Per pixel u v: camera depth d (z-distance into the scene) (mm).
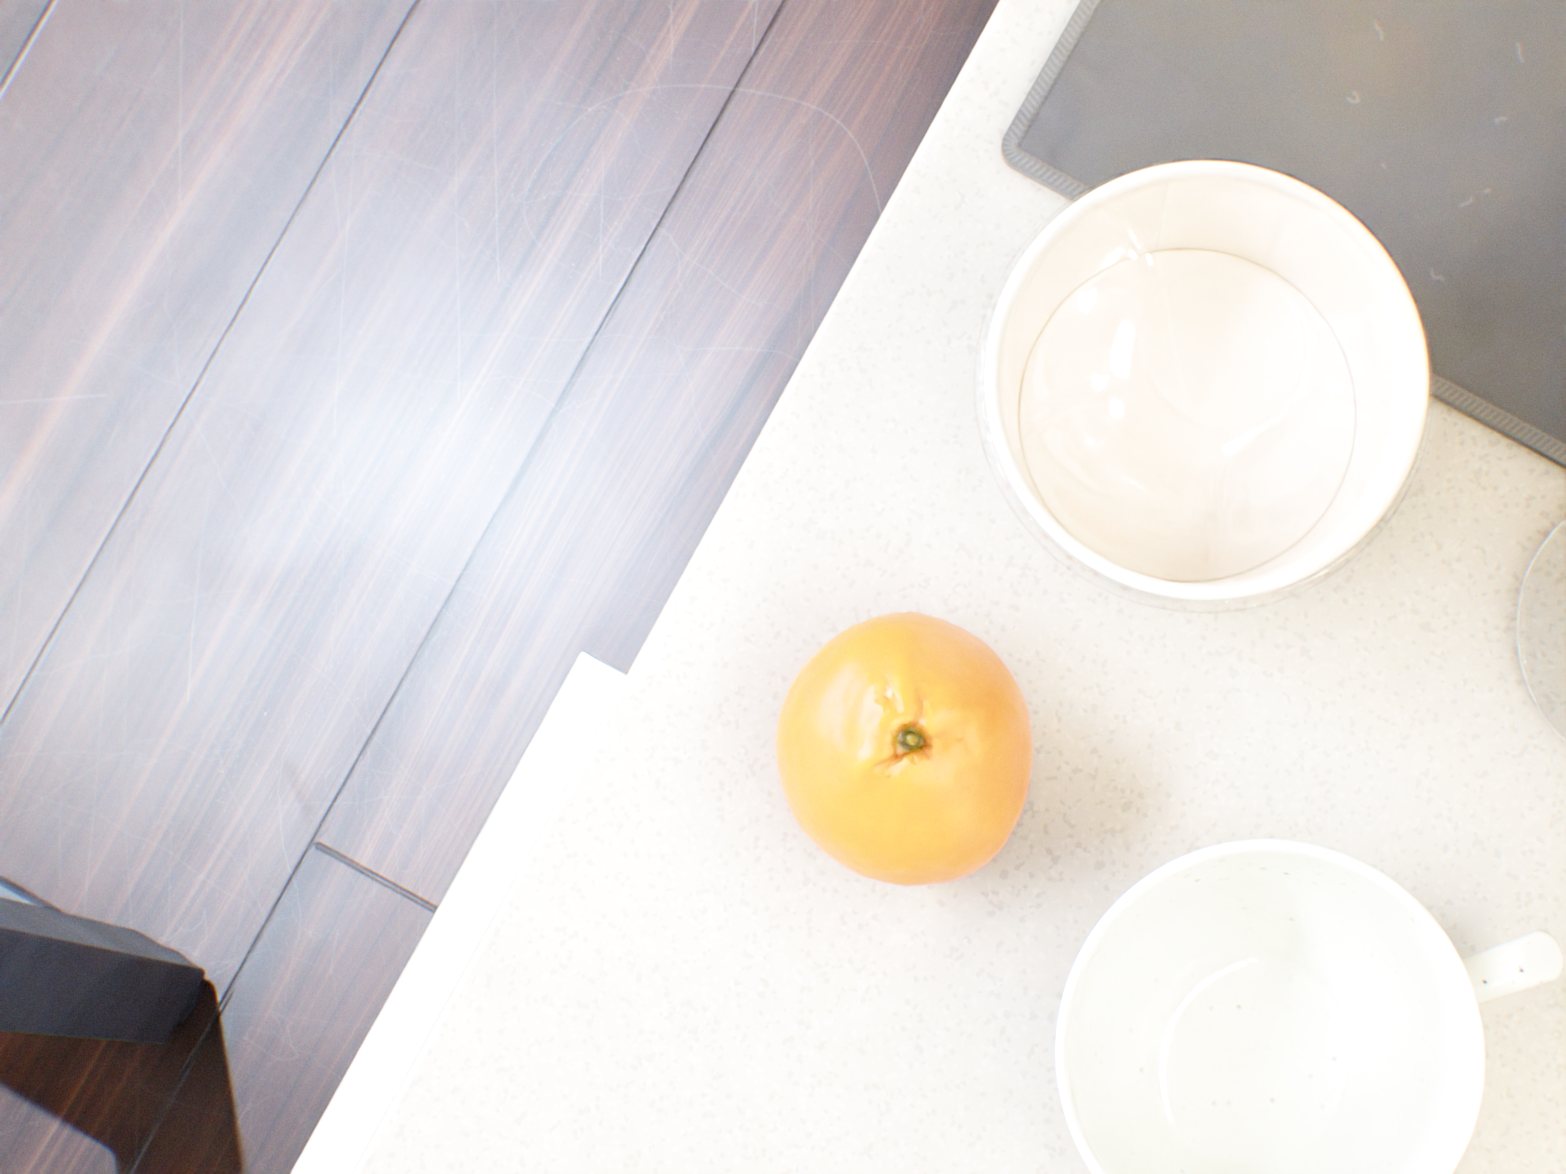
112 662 1747
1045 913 821
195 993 1715
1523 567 832
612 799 825
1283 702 828
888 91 1786
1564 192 841
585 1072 817
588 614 1749
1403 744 827
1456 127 844
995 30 851
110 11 1793
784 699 804
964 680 783
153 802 1737
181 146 1783
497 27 1791
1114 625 831
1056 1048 757
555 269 1774
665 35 1790
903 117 1784
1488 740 827
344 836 1734
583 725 870
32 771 1739
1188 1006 809
